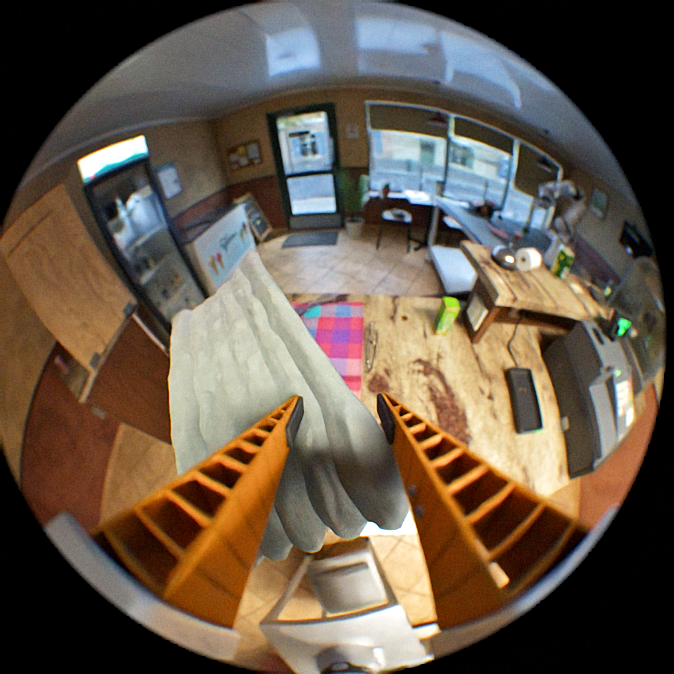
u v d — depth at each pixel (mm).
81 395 479
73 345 450
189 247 1514
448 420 382
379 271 2284
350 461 80
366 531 264
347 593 406
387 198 2629
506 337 491
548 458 242
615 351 163
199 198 2077
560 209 1517
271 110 1645
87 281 517
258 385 140
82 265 471
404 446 58
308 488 88
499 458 297
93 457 785
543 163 886
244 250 2373
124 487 885
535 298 318
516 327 489
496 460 296
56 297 344
